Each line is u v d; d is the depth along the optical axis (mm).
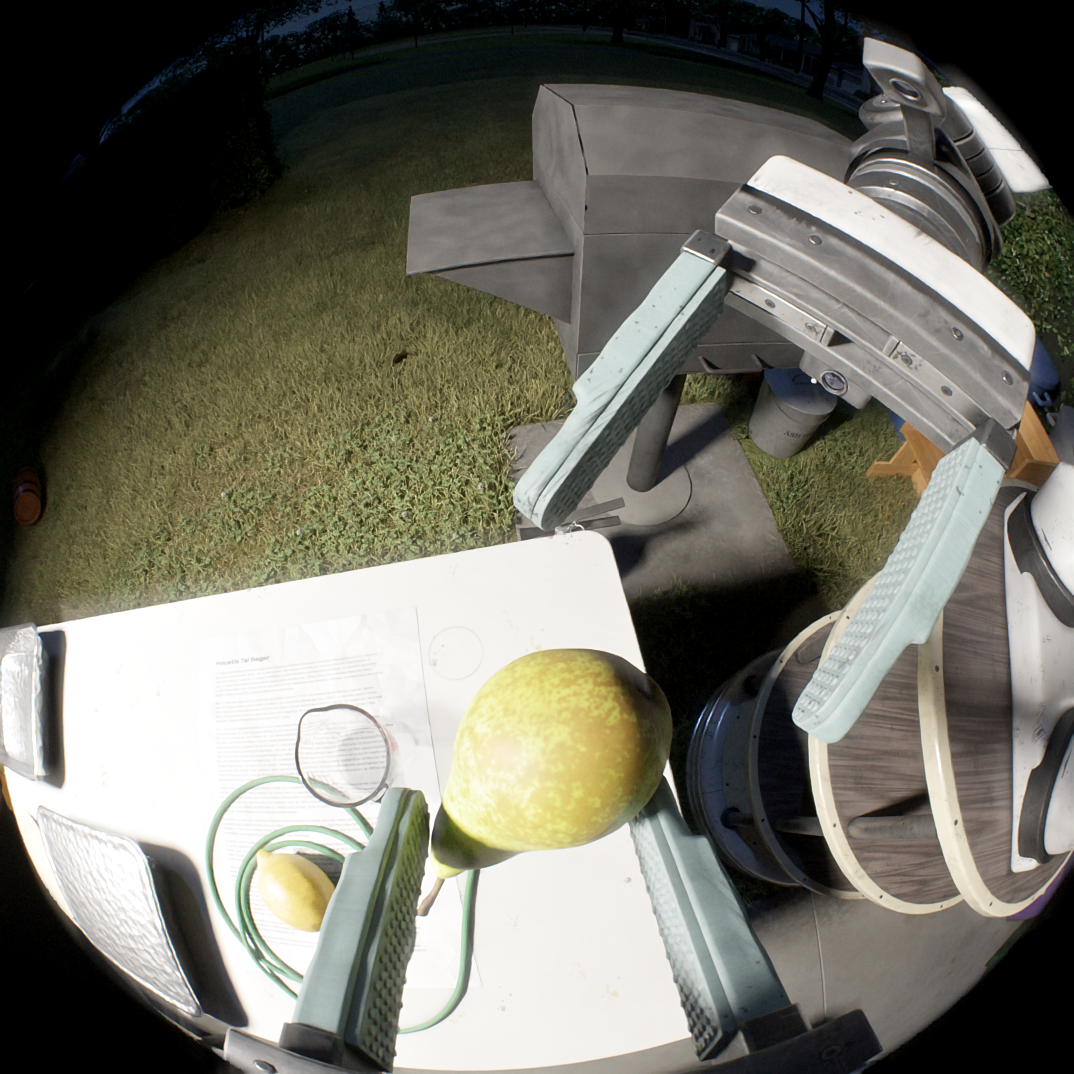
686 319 129
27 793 329
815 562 1349
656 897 104
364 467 1484
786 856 632
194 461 1529
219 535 1381
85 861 275
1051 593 297
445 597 536
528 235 641
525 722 111
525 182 758
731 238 126
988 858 236
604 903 384
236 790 413
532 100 4222
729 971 66
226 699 467
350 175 2912
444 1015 311
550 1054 291
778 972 809
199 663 485
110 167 1710
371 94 5469
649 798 117
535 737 108
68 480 1513
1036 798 215
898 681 545
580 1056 289
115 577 1300
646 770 110
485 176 2745
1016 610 332
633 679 124
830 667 119
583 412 132
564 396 1636
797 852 633
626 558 1376
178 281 2298
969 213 94
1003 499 421
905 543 118
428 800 431
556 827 104
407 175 2768
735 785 907
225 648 497
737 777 915
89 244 2294
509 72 5980
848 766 497
